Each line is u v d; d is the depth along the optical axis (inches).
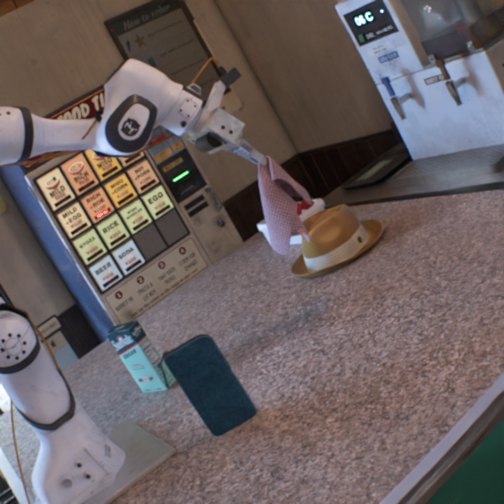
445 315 48.24
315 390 48.06
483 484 64.42
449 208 67.73
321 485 37.26
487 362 39.94
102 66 111.04
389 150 106.23
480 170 73.07
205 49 120.70
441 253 58.65
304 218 81.09
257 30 118.76
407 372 43.92
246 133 125.37
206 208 103.73
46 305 105.00
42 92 105.49
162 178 100.11
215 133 50.43
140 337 60.48
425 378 42.10
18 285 102.71
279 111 127.86
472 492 64.23
